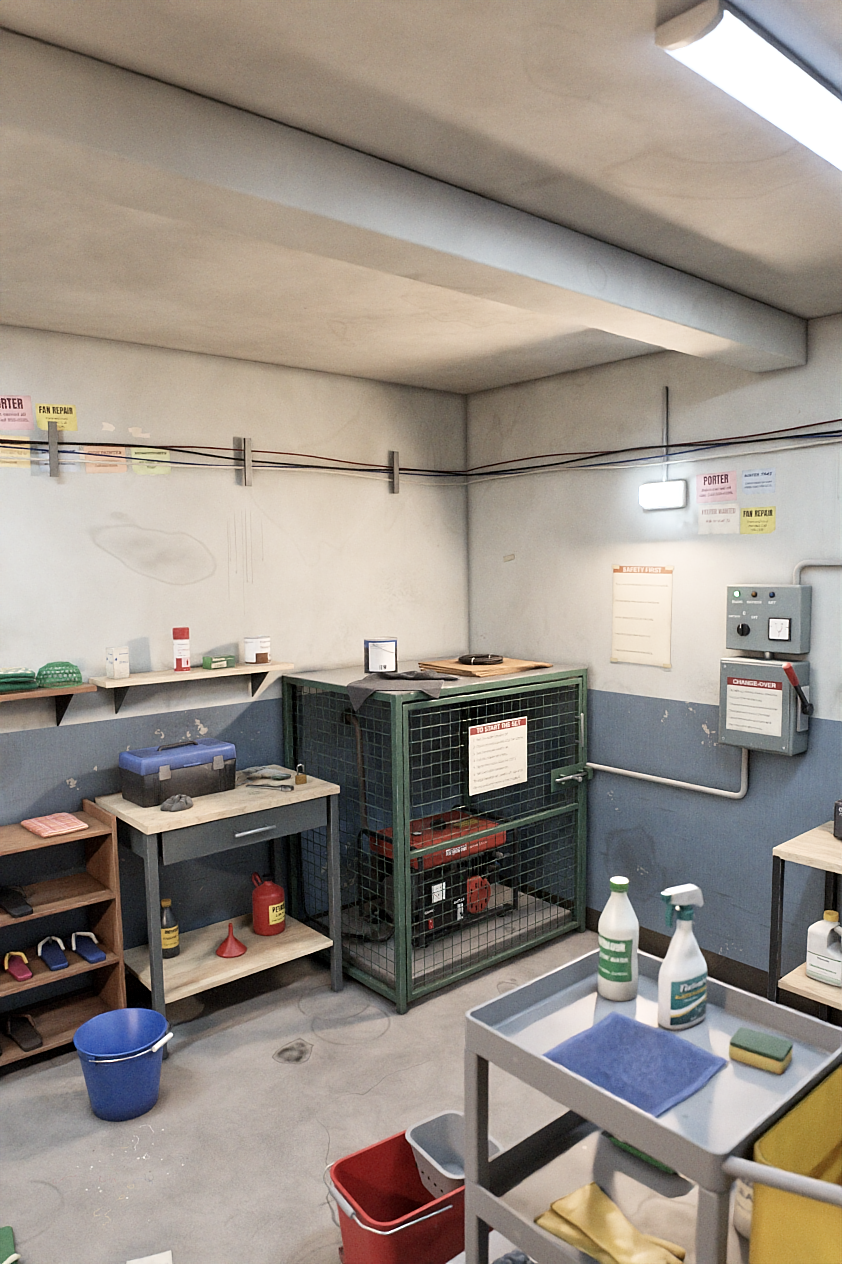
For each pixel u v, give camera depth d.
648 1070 1.467
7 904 2.899
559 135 1.708
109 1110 2.634
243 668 3.465
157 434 3.370
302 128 1.667
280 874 3.796
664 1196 1.607
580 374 3.861
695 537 3.474
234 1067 2.944
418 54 1.421
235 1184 2.368
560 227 2.173
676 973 1.591
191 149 1.524
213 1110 2.704
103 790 3.308
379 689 3.272
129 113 1.447
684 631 3.542
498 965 3.687
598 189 1.965
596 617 3.885
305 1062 2.973
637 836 3.787
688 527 3.496
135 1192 2.334
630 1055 1.515
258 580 3.701
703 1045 1.547
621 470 3.728
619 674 3.808
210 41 1.371
